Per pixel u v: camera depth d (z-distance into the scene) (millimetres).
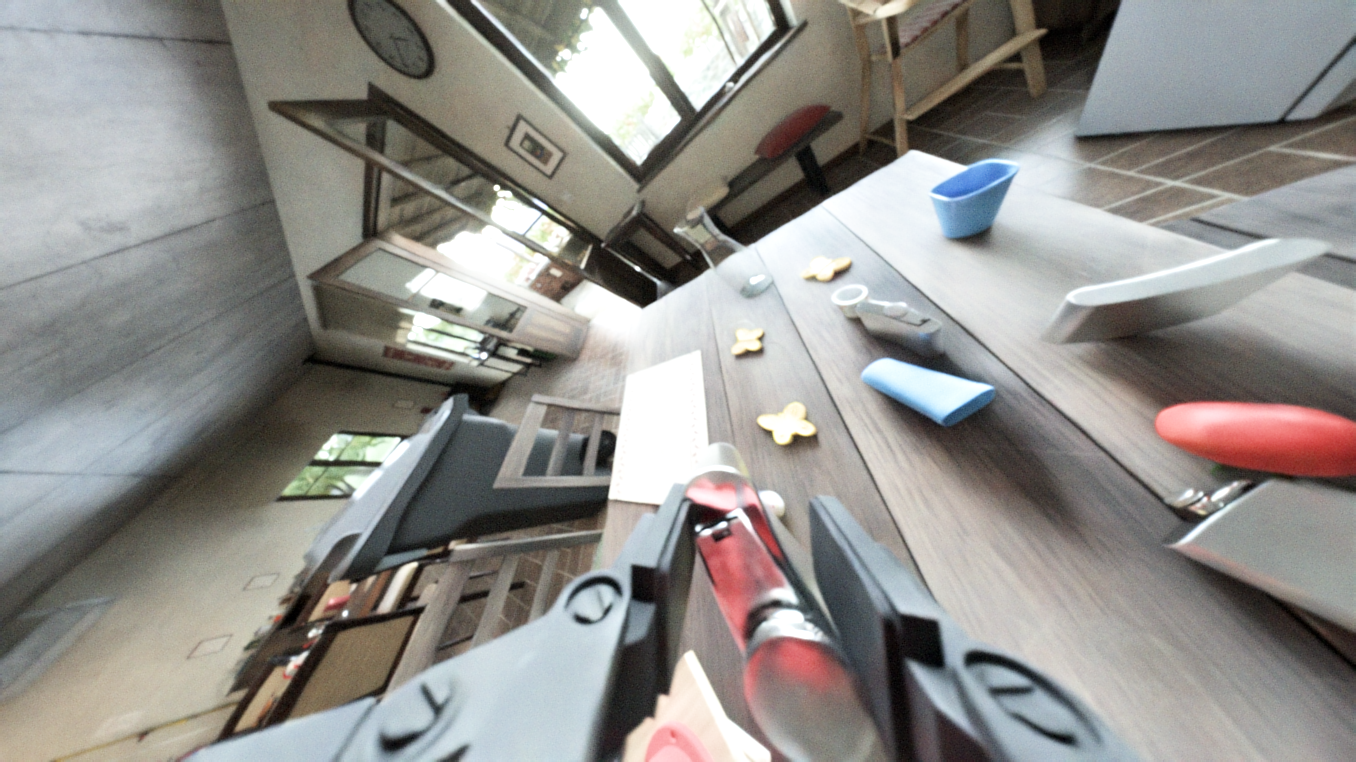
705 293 757
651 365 752
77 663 2596
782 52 1317
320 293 2963
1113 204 793
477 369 5053
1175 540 172
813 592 64
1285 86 621
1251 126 694
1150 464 201
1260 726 144
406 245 2504
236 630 3170
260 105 1488
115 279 1489
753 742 261
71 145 1082
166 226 1528
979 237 359
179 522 3245
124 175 1260
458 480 1119
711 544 63
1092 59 1047
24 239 1136
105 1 947
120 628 2783
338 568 826
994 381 279
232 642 3123
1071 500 215
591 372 2798
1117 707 168
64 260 1275
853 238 502
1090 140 913
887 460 304
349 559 829
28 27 867
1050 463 230
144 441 2449
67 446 1875
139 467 2614
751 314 583
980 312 317
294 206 2035
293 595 3519
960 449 270
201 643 3004
